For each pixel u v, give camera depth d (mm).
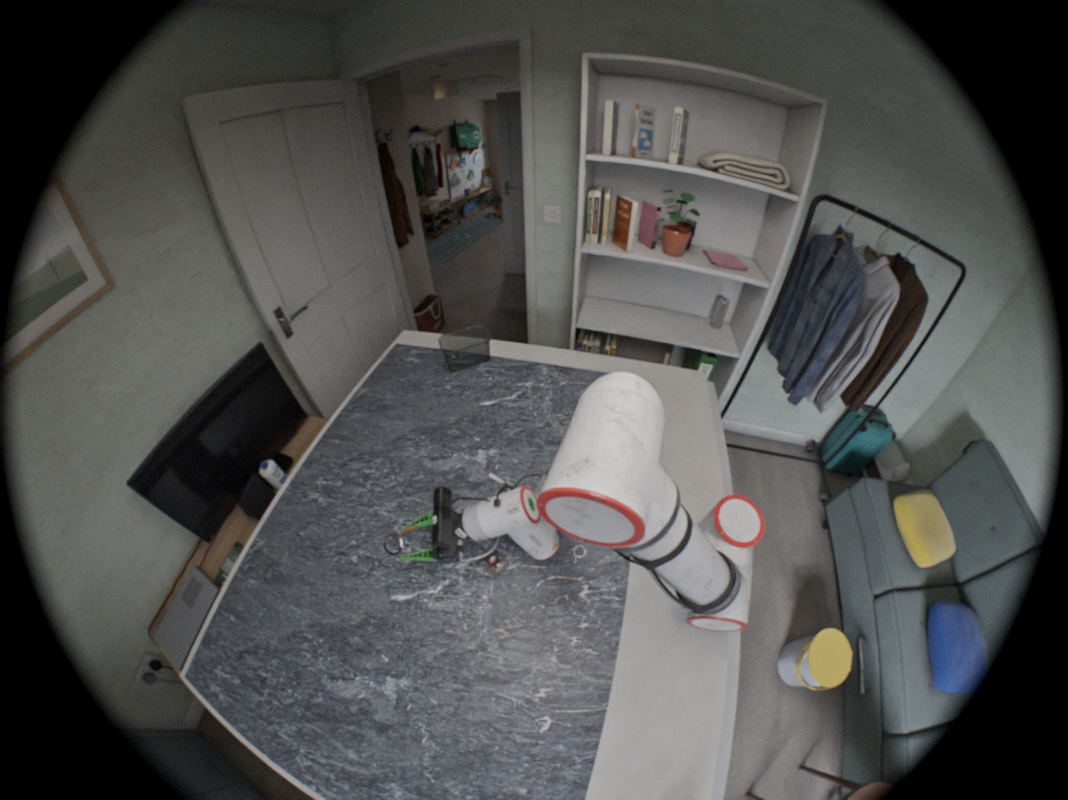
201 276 812
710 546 403
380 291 1779
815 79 588
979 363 816
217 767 463
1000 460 580
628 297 1536
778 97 632
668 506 322
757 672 953
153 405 706
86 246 357
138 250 537
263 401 1050
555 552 668
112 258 455
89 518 438
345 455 917
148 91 328
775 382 1613
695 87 791
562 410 1037
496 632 589
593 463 298
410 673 514
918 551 756
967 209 530
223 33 422
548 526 660
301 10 601
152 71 301
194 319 828
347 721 416
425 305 2762
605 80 873
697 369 1398
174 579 736
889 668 569
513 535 615
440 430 987
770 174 794
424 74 2424
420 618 603
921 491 921
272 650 495
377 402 1078
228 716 345
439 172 4677
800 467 1710
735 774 640
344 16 756
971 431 851
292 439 1284
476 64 2296
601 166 1135
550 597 643
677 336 1352
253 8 445
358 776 331
